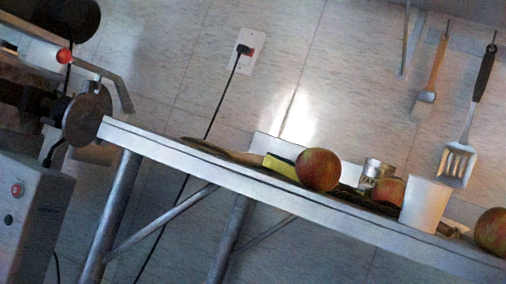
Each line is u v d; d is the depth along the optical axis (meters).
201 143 1.110
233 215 1.532
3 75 1.278
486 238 0.832
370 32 1.561
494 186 1.387
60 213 1.244
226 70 1.699
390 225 0.851
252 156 1.251
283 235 1.559
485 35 1.450
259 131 1.604
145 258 1.698
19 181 1.180
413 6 1.529
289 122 1.604
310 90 1.597
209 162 0.974
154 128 1.755
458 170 1.424
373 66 1.544
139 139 1.029
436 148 1.452
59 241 1.819
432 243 0.826
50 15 1.515
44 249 1.231
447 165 1.408
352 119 1.542
